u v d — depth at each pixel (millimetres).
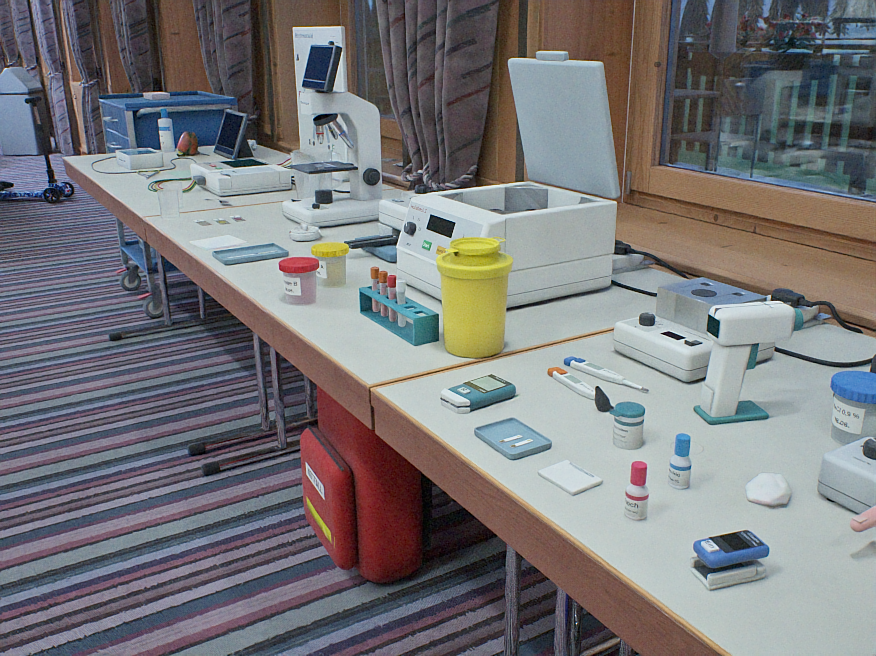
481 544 2088
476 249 1193
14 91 8357
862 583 737
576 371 1193
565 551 816
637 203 2385
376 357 1249
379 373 1191
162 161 2972
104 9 6544
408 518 1871
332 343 1306
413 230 1533
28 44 9683
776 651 657
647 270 1683
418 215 1536
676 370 1150
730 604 711
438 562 2019
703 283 1267
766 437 998
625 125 2360
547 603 1872
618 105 2326
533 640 1760
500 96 2336
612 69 2279
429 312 1302
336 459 1855
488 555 2044
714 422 1029
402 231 1573
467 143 2345
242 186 2459
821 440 990
